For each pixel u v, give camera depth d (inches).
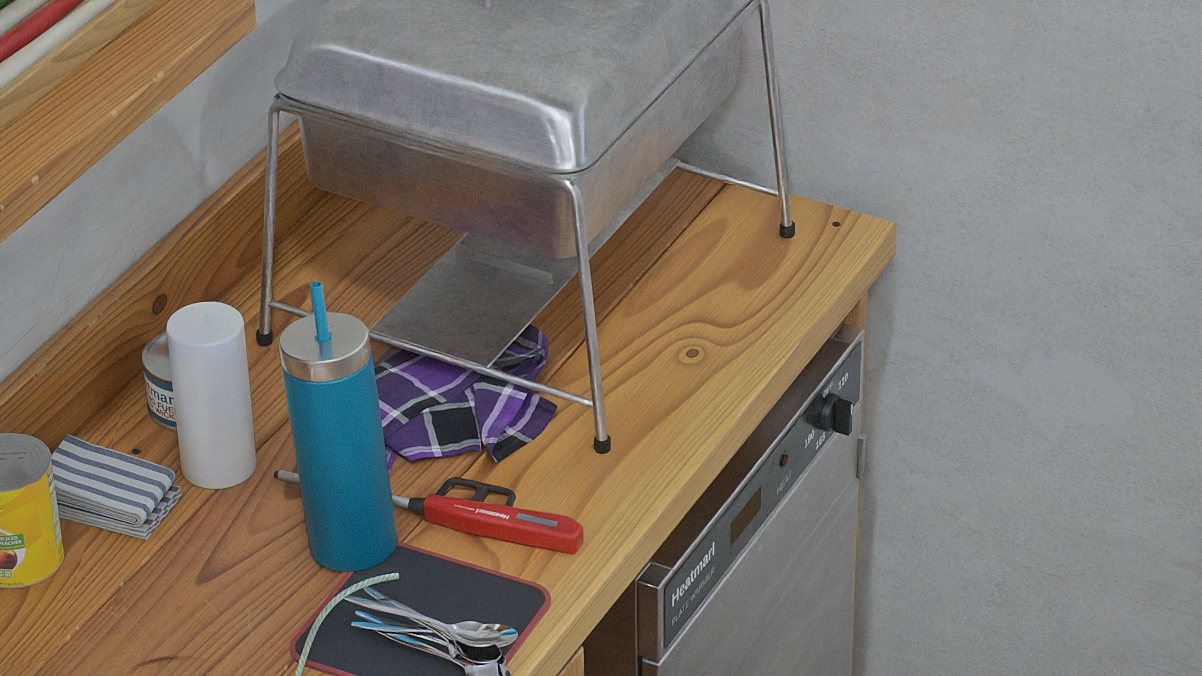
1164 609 134.21
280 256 125.80
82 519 113.24
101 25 103.44
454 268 121.61
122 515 112.33
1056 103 124.01
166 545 112.32
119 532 112.85
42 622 109.24
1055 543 135.08
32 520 109.39
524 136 111.05
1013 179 126.71
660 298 123.42
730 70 121.33
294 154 125.89
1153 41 120.65
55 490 113.21
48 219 113.87
